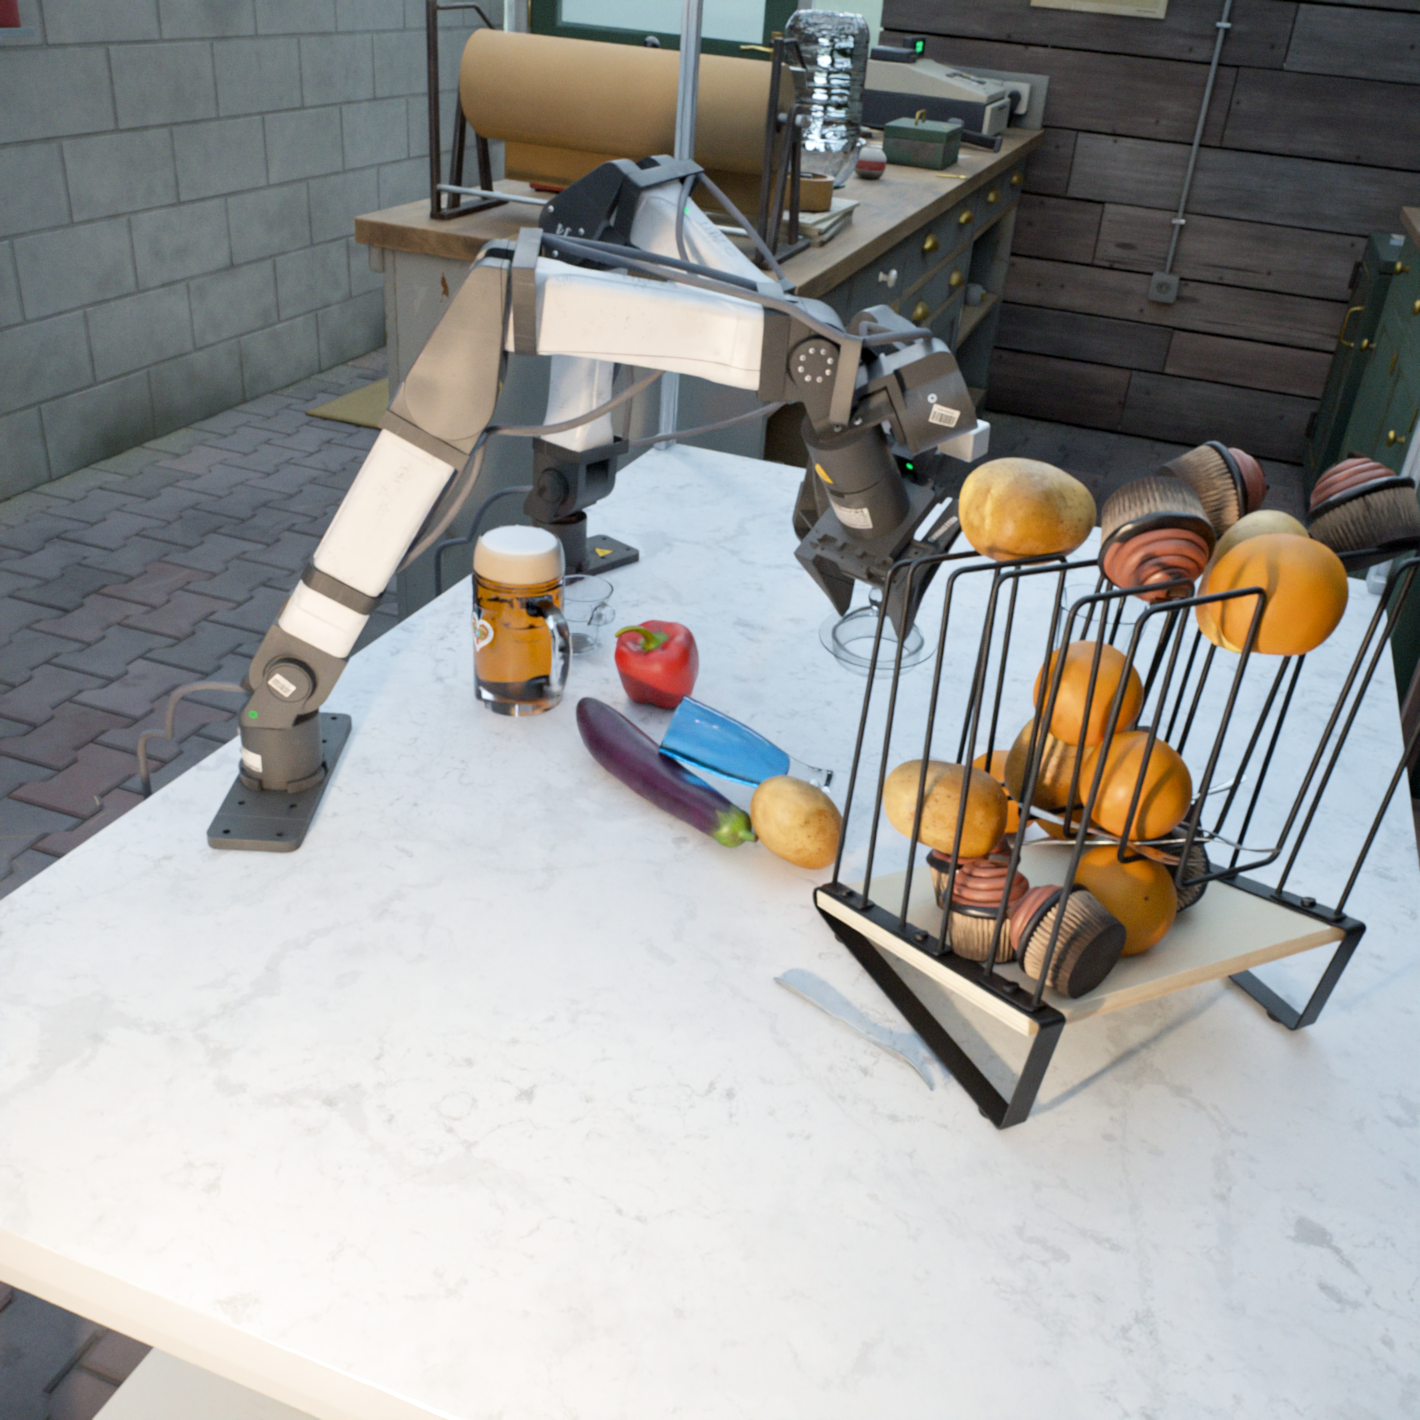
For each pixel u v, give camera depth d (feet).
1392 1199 2.756
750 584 5.141
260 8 12.740
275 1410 3.855
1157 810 2.784
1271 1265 2.589
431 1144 2.680
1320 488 2.745
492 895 3.378
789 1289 2.457
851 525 3.493
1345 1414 2.329
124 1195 2.518
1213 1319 2.474
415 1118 2.734
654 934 3.297
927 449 3.331
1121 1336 2.427
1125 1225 2.644
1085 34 13.700
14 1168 2.550
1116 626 3.147
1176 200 14.086
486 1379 2.258
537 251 3.076
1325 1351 2.434
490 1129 2.725
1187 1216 2.676
